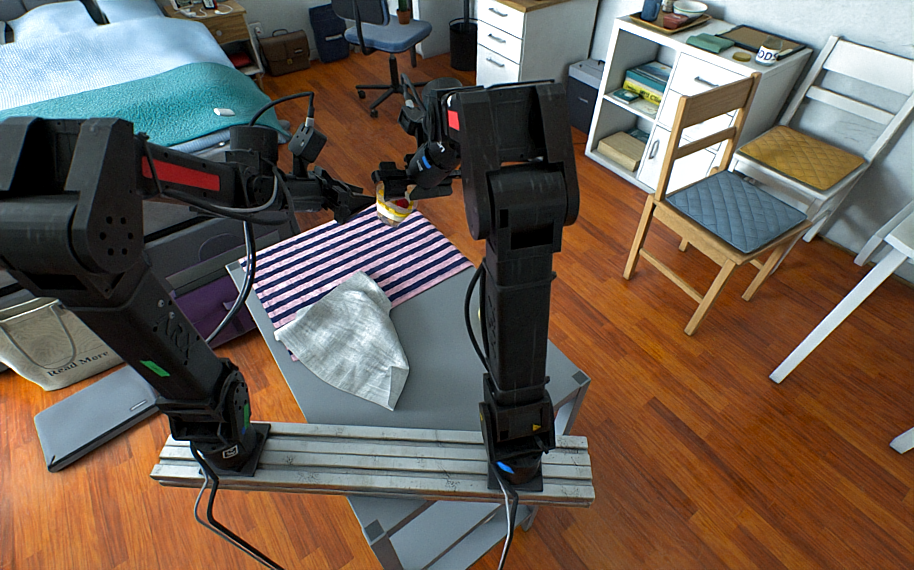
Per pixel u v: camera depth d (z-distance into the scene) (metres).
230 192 0.533
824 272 2.087
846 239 2.160
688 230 1.658
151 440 1.550
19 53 1.900
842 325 1.883
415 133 0.700
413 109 0.714
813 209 1.808
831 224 2.184
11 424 1.588
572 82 2.812
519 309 0.417
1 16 2.487
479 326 0.795
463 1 3.598
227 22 2.864
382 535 0.574
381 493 0.593
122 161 0.346
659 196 1.709
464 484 0.577
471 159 0.349
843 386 1.692
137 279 0.386
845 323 1.890
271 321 0.801
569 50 2.744
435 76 3.475
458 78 3.452
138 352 0.422
